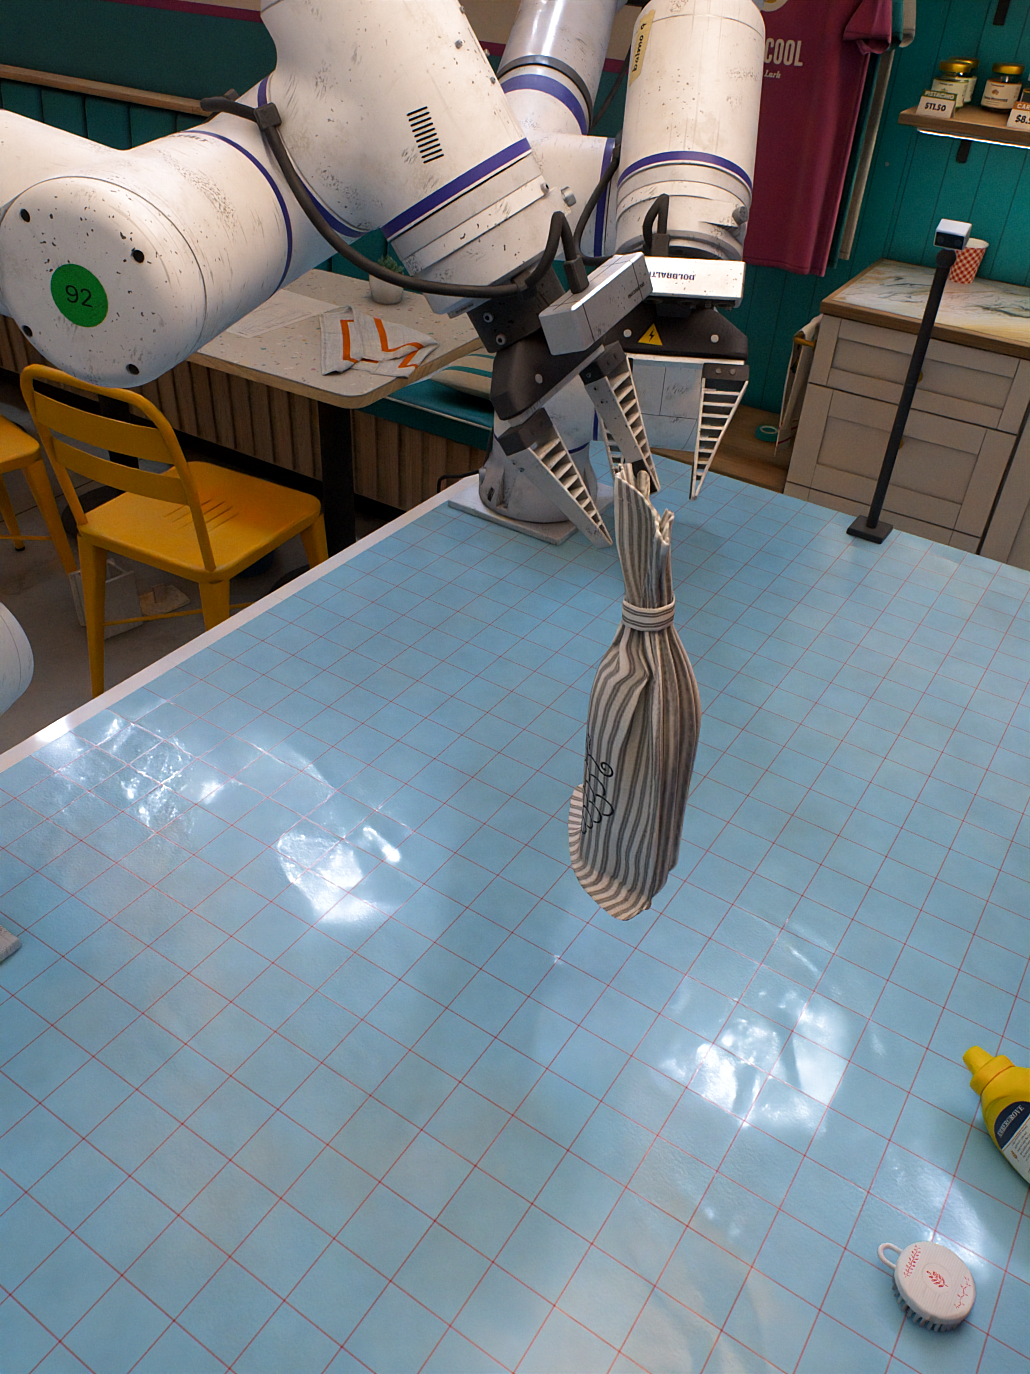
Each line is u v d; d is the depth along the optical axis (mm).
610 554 1697
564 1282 814
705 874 1158
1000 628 1582
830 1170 896
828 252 2353
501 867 1151
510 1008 1009
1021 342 2122
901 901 1141
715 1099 944
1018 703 1435
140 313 514
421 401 2882
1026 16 2193
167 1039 964
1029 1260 844
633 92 787
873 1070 975
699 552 1717
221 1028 976
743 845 1196
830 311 2273
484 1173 879
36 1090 918
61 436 3624
